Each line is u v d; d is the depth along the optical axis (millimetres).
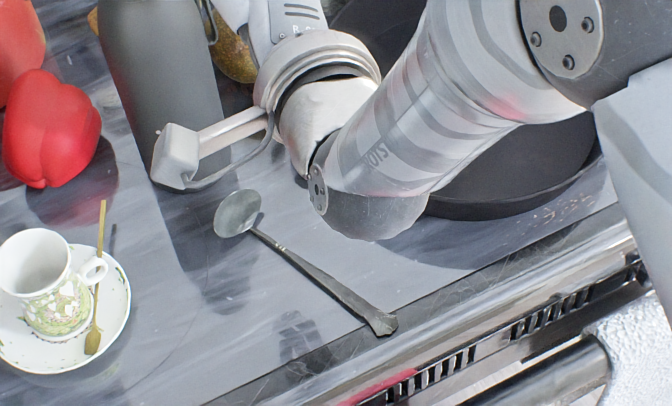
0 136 827
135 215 778
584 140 800
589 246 748
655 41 223
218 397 688
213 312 728
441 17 297
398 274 742
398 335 711
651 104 227
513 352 825
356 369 698
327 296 733
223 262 752
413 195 396
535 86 272
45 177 768
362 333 712
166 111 697
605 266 758
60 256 692
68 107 760
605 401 820
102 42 661
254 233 765
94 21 865
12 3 799
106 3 634
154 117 702
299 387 691
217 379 698
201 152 456
